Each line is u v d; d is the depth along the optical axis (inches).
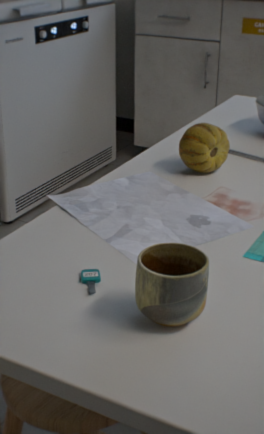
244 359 25.46
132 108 147.37
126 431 60.91
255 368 24.94
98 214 38.24
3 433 43.00
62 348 26.06
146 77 121.51
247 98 64.74
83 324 27.65
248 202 40.09
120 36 141.85
